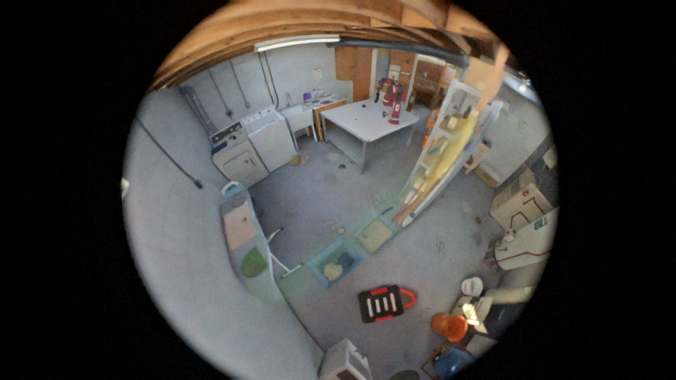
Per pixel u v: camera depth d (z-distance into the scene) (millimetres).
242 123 2026
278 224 1919
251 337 499
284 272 1515
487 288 1080
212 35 319
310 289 1398
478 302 795
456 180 2288
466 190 2133
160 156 538
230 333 401
